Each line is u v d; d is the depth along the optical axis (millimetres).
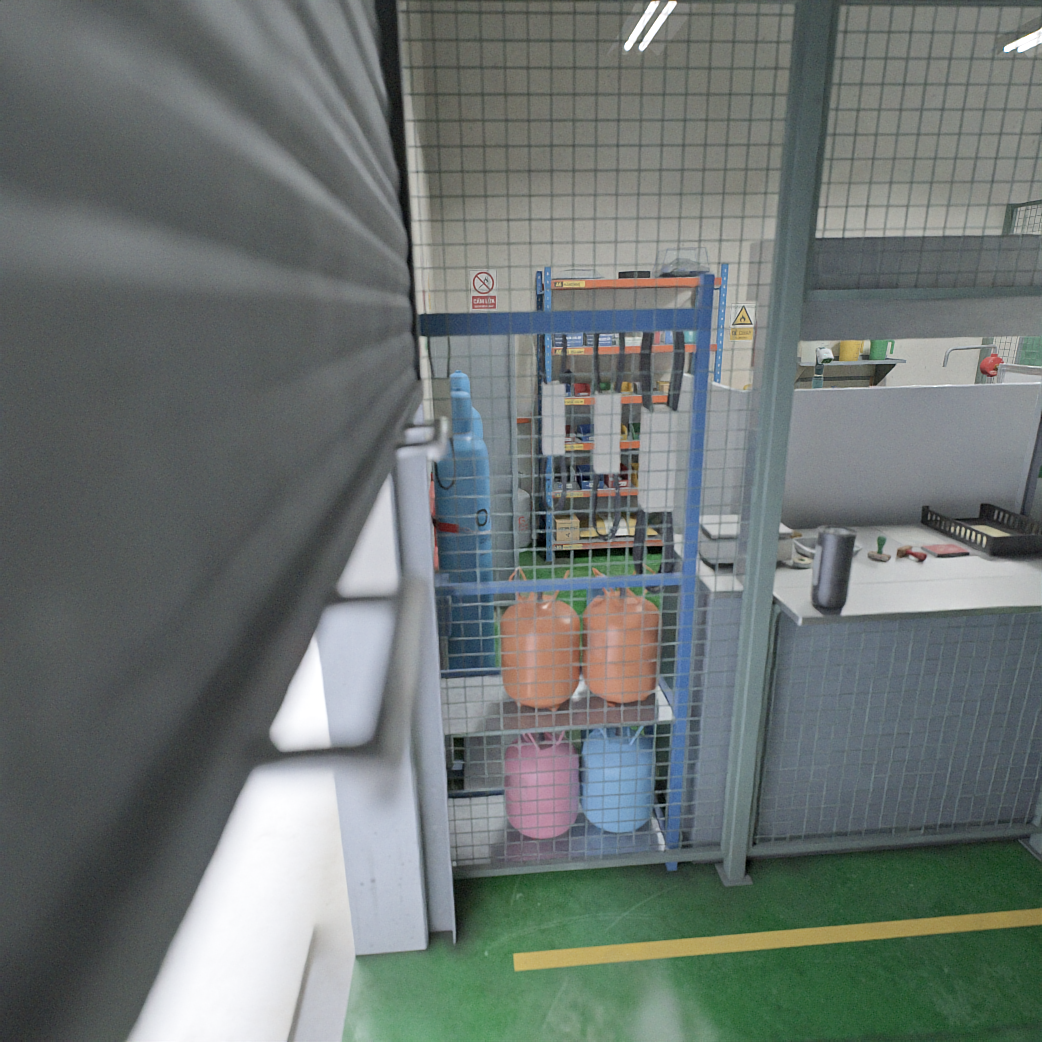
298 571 389
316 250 501
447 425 949
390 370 956
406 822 1794
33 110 168
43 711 162
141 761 206
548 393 1732
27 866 157
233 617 293
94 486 195
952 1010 1731
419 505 1592
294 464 404
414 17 3539
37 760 165
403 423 927
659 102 4496
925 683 2050
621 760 2124
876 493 2500
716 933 1957
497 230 4655
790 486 2471
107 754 193
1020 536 2094
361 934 1896
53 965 155
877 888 2096
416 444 815
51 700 165
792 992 1785
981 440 2463
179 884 189
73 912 169
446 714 2061
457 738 2875
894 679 2037
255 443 331
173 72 262
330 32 640
